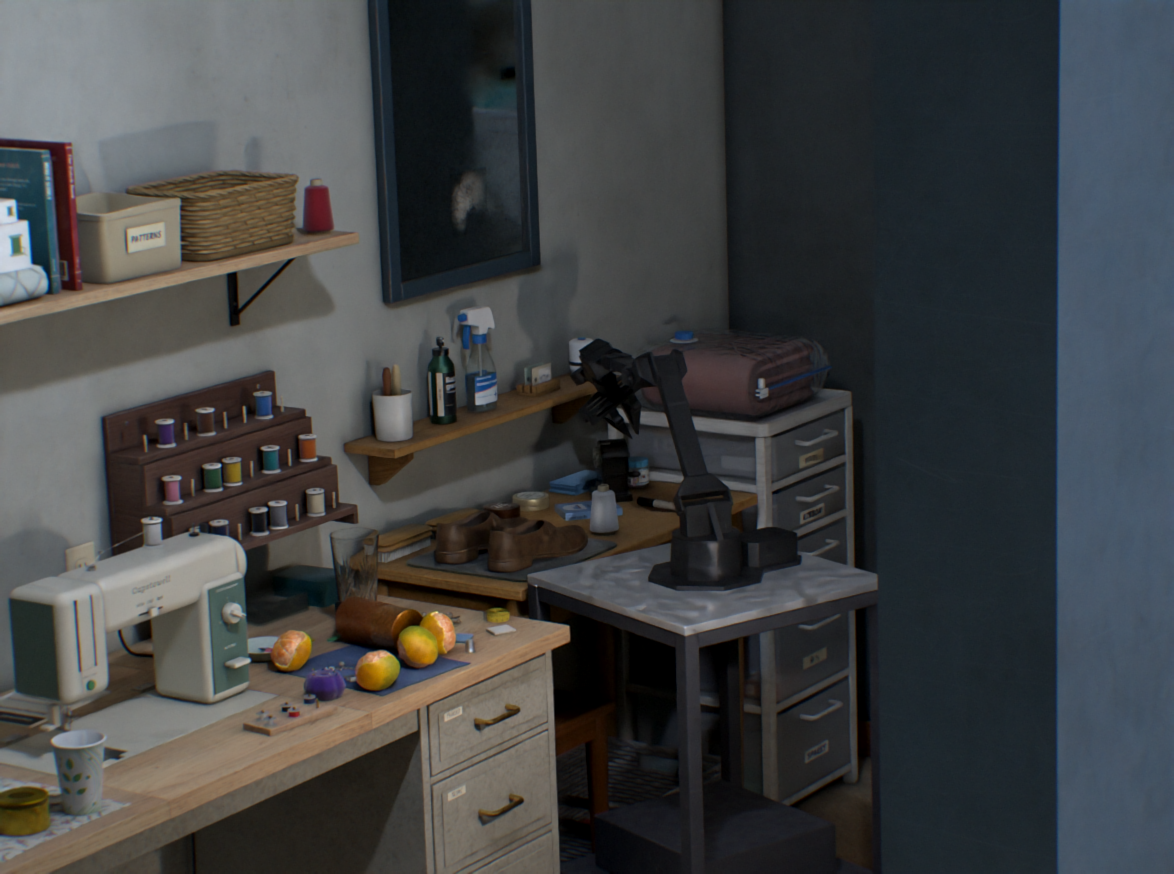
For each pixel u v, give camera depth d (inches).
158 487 202.22
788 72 259.36
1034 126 67.62
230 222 199.07
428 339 231.59
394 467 225.40
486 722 200.83
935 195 69.39
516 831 206.96
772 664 247.85
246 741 185.14
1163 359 73.38
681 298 261.17
